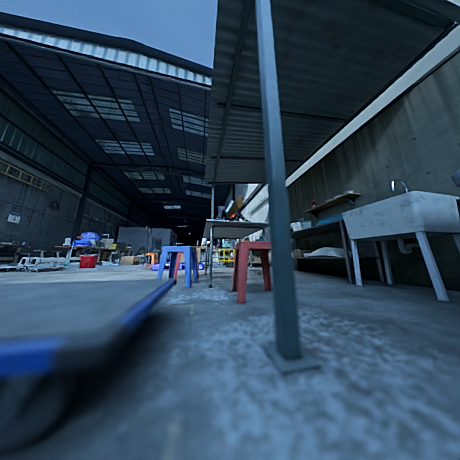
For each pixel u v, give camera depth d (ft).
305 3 3.493
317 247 8.512
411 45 4.552
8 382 0.687
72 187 21.935
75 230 22.870
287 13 3.619
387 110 5.518
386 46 4.473
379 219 4.022
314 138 8.009
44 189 18.387
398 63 4.958
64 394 0.740
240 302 2.875
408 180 4.873
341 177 7.229
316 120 6.852
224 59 4.318
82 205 23.798
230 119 6.306
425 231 3.292
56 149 19.652
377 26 4.027
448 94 4.144
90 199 25.914
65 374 0.773
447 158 4.114
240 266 3.085
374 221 4.138
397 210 3.655
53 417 0.710
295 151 8.912
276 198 1.551
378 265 5.452
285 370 1.134
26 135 16.272
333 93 5.742
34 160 17.148
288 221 1.524
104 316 0.865
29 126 16.514
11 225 15.330
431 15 3.875
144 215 51.275
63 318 0.838
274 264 1.488
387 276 4.906
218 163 8.809
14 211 15.515
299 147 8.618
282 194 1.579
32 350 0.584
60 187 20.332
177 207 52.323
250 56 4.355
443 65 4.254
